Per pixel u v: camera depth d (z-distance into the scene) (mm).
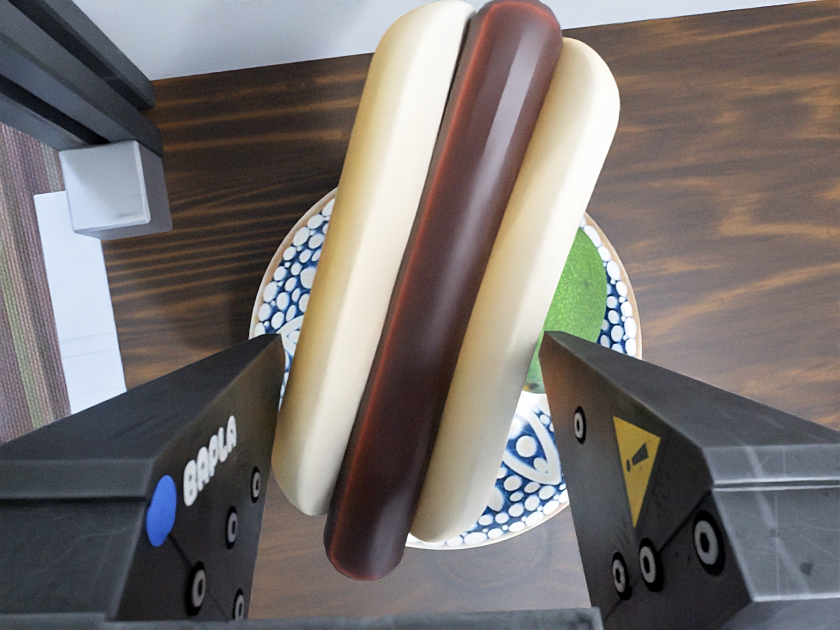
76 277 322
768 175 356
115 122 262
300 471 151
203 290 325
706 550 81
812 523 78
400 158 143
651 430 98
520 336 155
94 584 70
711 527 80
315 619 65
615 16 336
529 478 325
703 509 83
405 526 158
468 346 161
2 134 997
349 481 156
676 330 351
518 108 139
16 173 999
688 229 351
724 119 353
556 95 144
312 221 301
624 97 347
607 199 346
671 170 350
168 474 83
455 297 154
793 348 358
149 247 322
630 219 348
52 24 221
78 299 322
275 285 299
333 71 331
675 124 350
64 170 284
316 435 152
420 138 144
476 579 341
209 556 101
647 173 349
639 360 134
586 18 332
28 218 1002
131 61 291
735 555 75
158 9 252
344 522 155
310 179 330
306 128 330
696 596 85
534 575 344
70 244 321
